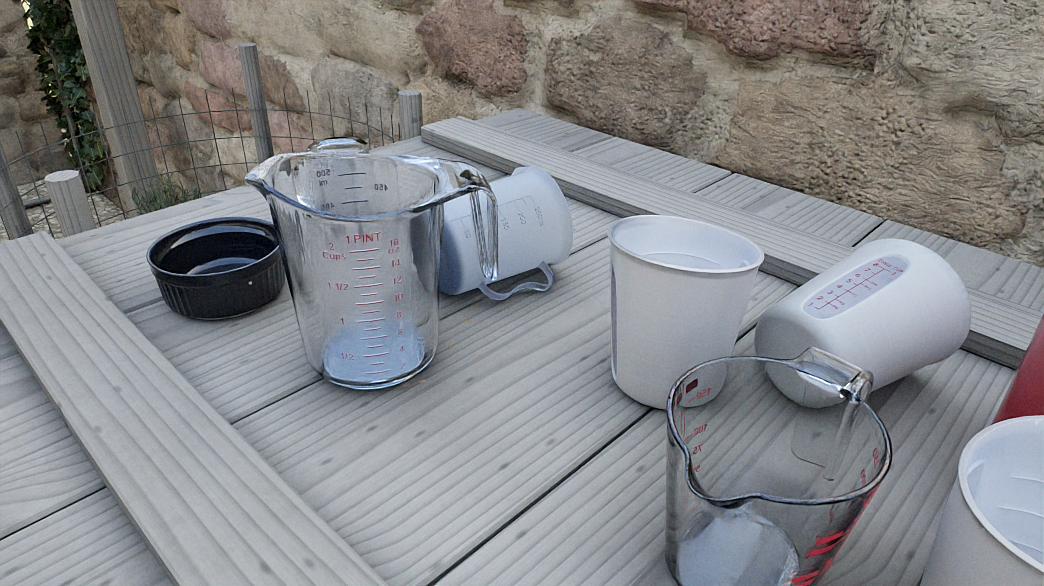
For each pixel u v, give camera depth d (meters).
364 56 1.300
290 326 0.467
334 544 0.294
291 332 0.460
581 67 0.932
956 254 0.578
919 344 0.382
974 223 0.674
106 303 0.453
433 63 1.180
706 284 0.344
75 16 1.817
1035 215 0.644
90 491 0.340
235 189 0.664
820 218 0.634
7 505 0.329
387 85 1.290
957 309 0.391
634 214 0.612
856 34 0.692
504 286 0.521
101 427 0.352
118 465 0.330
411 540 0.319
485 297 0.509
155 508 0.308
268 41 1.508
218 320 0.471
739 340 0.465
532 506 0.340
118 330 0.427
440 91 1.171
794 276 0.525
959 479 0.236
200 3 1.653
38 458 0.356
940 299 0.386
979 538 0.222
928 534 0.326
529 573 0.305
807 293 0.390
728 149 0.831
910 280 0.387
